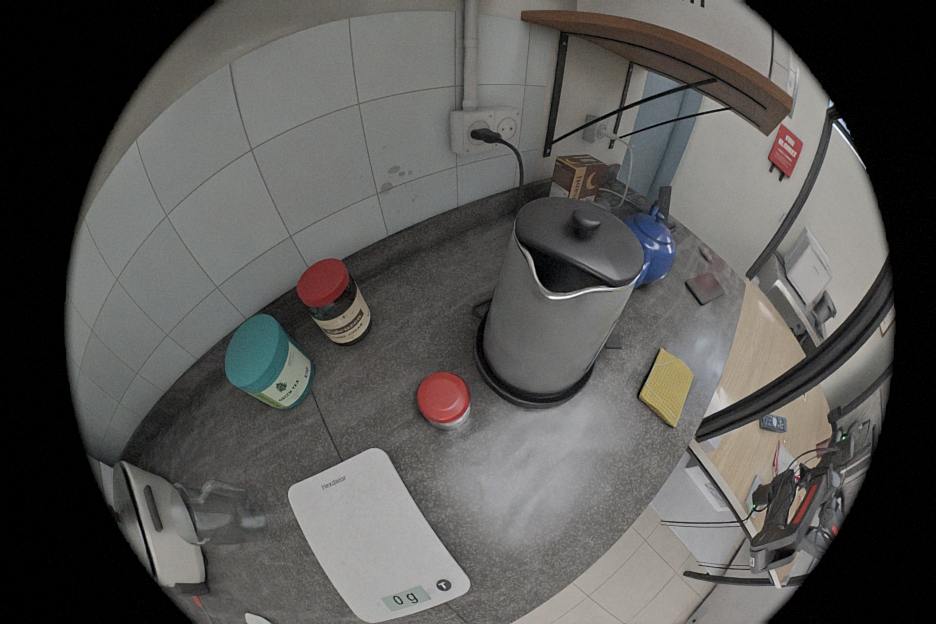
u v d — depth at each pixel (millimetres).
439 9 161
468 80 270
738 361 519
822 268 390
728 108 246
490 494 272
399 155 329
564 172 470
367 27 142
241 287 288
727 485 335
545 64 309
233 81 91
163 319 185
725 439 401
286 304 364
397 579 188
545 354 244
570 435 314
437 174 398
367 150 292
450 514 256
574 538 235
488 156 428
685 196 1264
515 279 216
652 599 553
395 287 444
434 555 212
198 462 222
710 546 534
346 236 374
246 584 119
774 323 609
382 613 153
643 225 382
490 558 224
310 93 178
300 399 317
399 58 205
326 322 312
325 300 285
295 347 309
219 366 315
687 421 313
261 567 156
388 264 465
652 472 275
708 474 402
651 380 339
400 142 313
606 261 177
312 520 216
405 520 235
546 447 306
